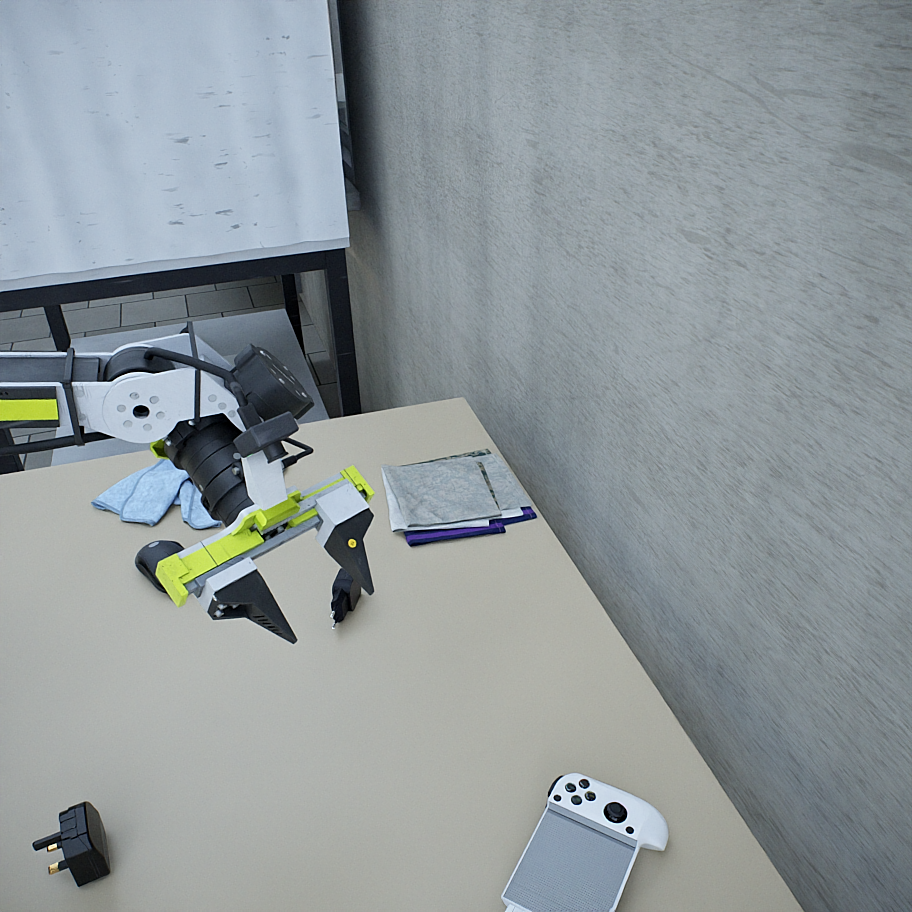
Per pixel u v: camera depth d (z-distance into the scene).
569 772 0.790
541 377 1.220
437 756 0.809
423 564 1.054
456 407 1.396
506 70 1.125
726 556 0.835
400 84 1.633
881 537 0.624
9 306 1.799
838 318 0.623
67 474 1.252
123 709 0.868
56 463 2.347
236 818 0.758
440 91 1.408
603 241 0.954
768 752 0.831
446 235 1.535
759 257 0.696
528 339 1.240
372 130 1.933
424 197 1.626
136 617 0.985
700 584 0.895
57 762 0.814
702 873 0.703
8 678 0.909
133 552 1.089
